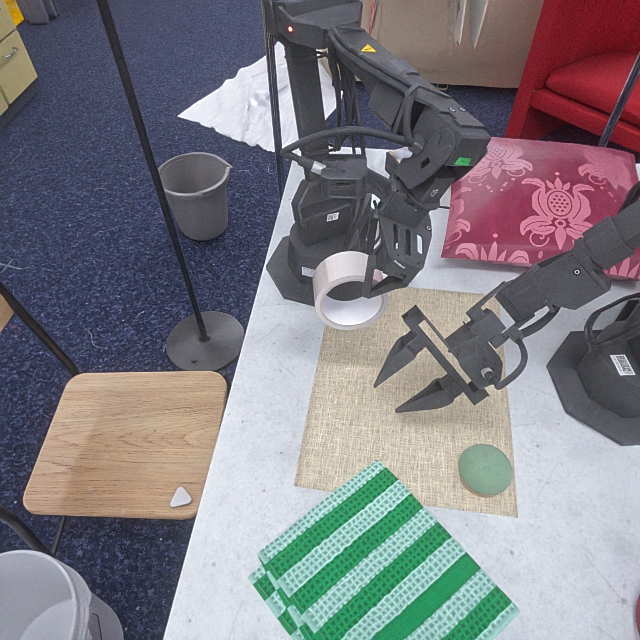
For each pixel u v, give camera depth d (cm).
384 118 51.9
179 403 116.2
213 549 65.2
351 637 57.8
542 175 97.0
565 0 201.1
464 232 92.4
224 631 59.4
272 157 258.3
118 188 243.2
